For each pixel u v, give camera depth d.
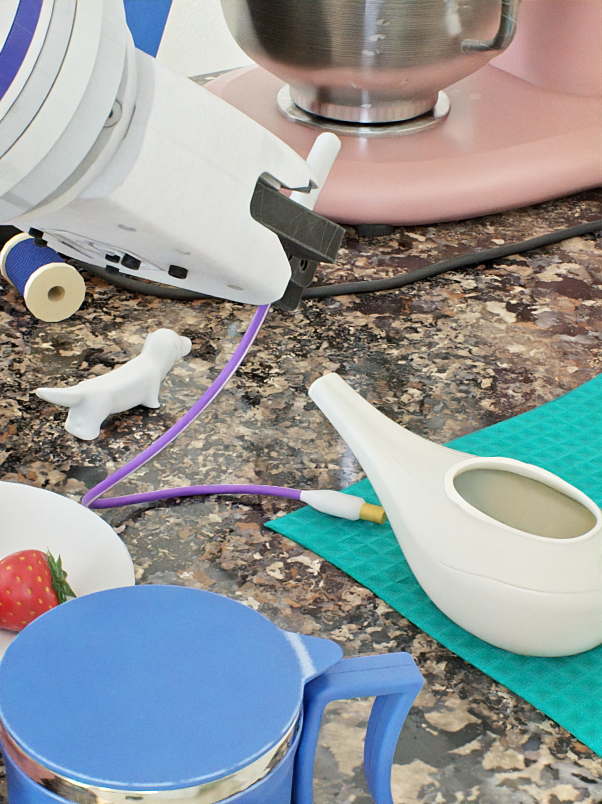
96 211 0.472
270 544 0.696
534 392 0.812
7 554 0.674
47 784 0.439
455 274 0.922
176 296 0.883
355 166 0.962
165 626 0.484
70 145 0.434
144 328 0.857
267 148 0.505
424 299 0.895
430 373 0.825
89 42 0.422
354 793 0.571
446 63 0.952
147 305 0.880
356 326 0.866
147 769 0.433
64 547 0.668
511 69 1.103
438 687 0.620
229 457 0.753
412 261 0.935
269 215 0.521
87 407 0.758
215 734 0.445
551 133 1.012
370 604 0.662
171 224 0.478
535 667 0.630
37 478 0.734
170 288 0.884
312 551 0.692
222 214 0.492
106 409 0.761
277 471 0.744
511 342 0.855
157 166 0.465
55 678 0.462
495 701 0.614
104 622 0.484
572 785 0.577
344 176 0.956
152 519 0.709
